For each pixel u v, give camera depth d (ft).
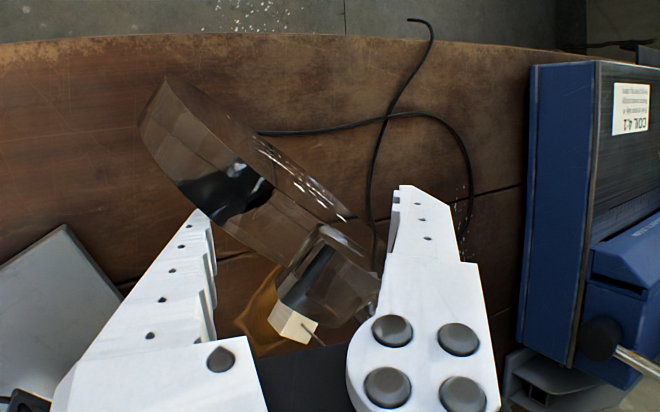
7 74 0.607
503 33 5.018
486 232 1.343
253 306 0.939
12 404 0.485
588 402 1.459
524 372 1.512
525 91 1.326
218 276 0.880
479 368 0.174
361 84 0.981
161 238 0.802
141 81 0.728
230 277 0.896
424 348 0.184
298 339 0.919
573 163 1.183
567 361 1.303
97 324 0.708
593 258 1.187
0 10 2.381
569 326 1.281
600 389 1.517
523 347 1.573
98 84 0.690
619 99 1.137
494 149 1.288
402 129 1.073
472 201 1.256
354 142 1.001
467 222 1.264
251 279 0.924
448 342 0.183
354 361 0.177
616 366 1.147
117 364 0.182
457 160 1.205
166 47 0.739
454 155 1.194
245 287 0.919
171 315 0.242
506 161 1.333
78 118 0.683
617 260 1.111
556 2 5.541
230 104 0.826
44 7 2.533
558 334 1.323
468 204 1.267
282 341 0.996
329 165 0.976
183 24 3.073
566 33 5.529
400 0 4.096
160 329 0.231
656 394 2.089
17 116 0.628
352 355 0.180
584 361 1.250
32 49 0.620
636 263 1.100
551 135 1.232
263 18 3.399
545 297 1.352
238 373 0.183
